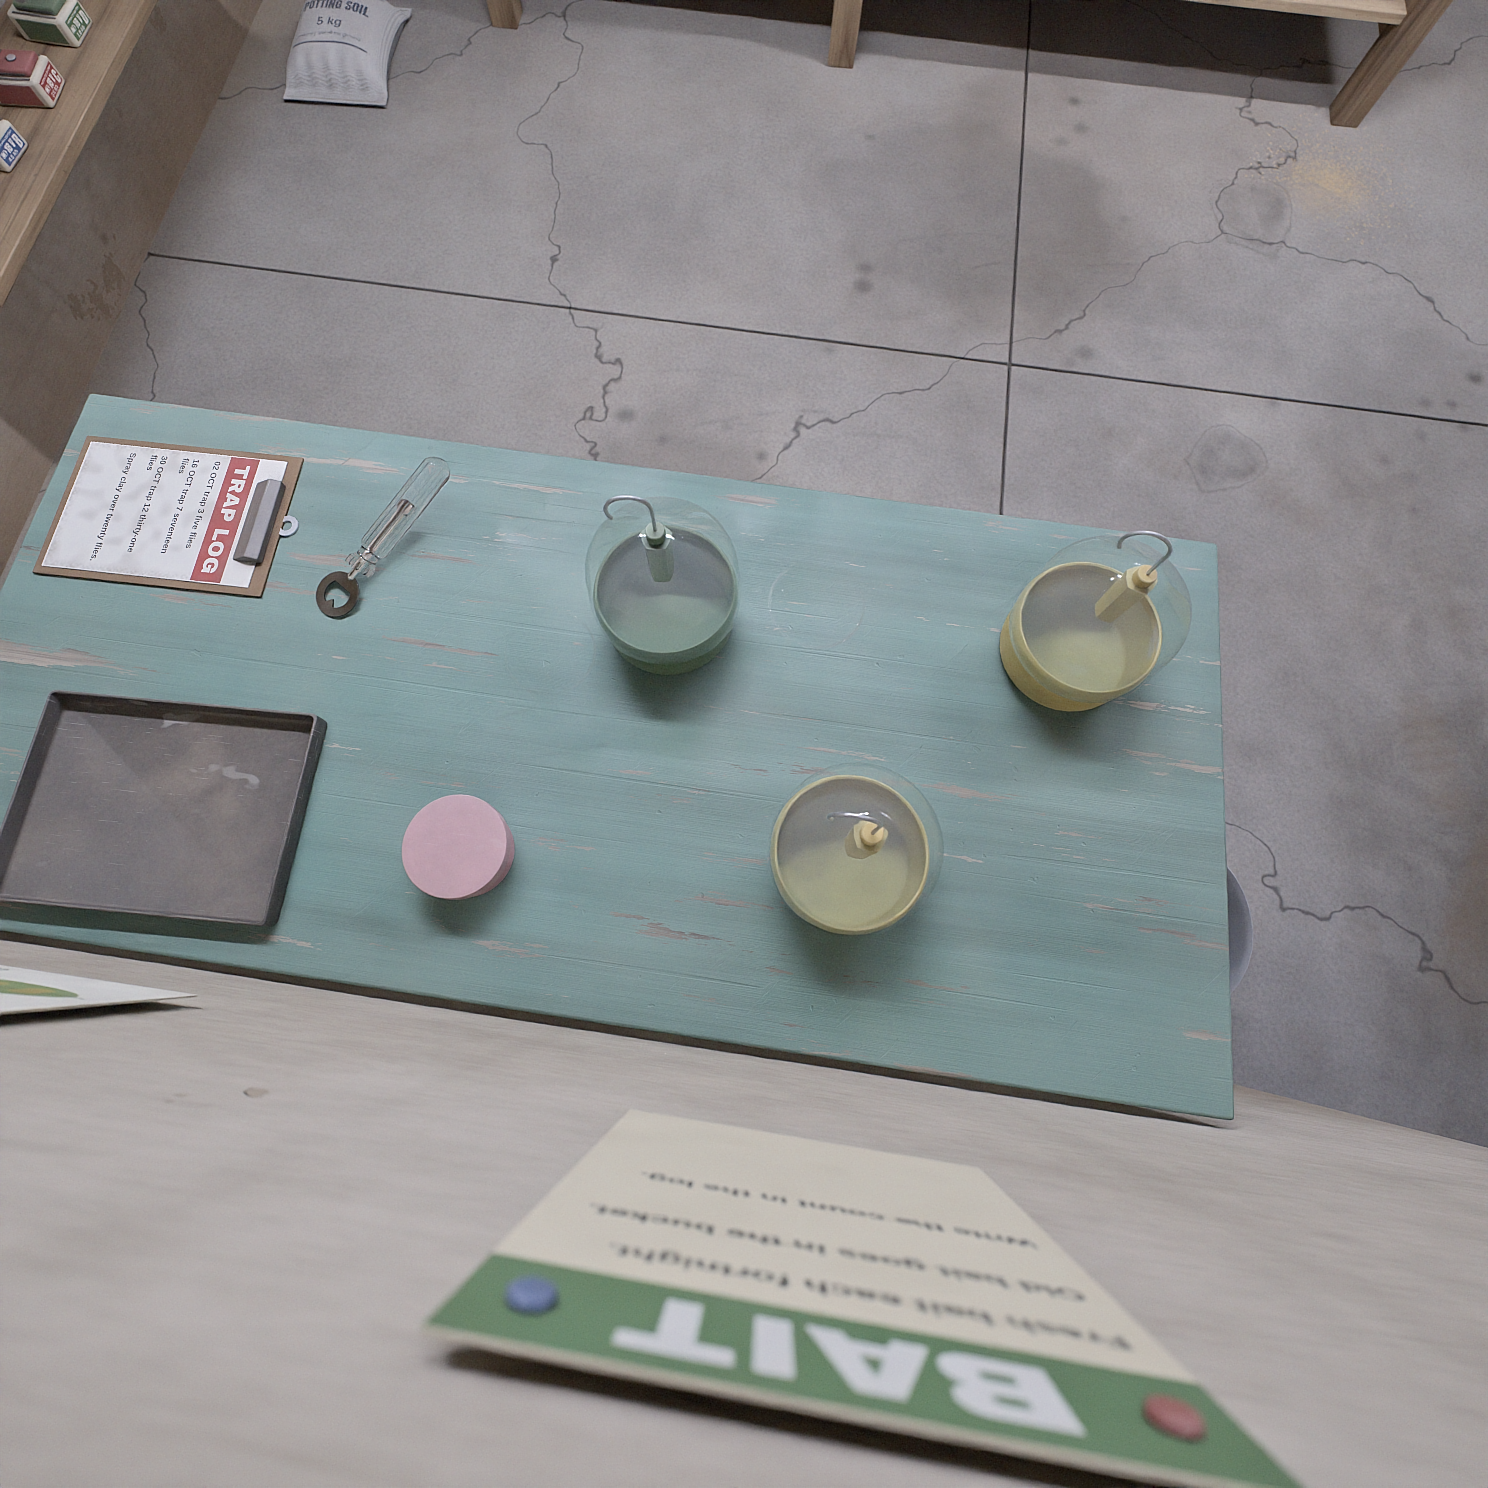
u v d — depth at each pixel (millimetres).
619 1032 691
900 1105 520
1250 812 1530
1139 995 668
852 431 1764
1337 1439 161
